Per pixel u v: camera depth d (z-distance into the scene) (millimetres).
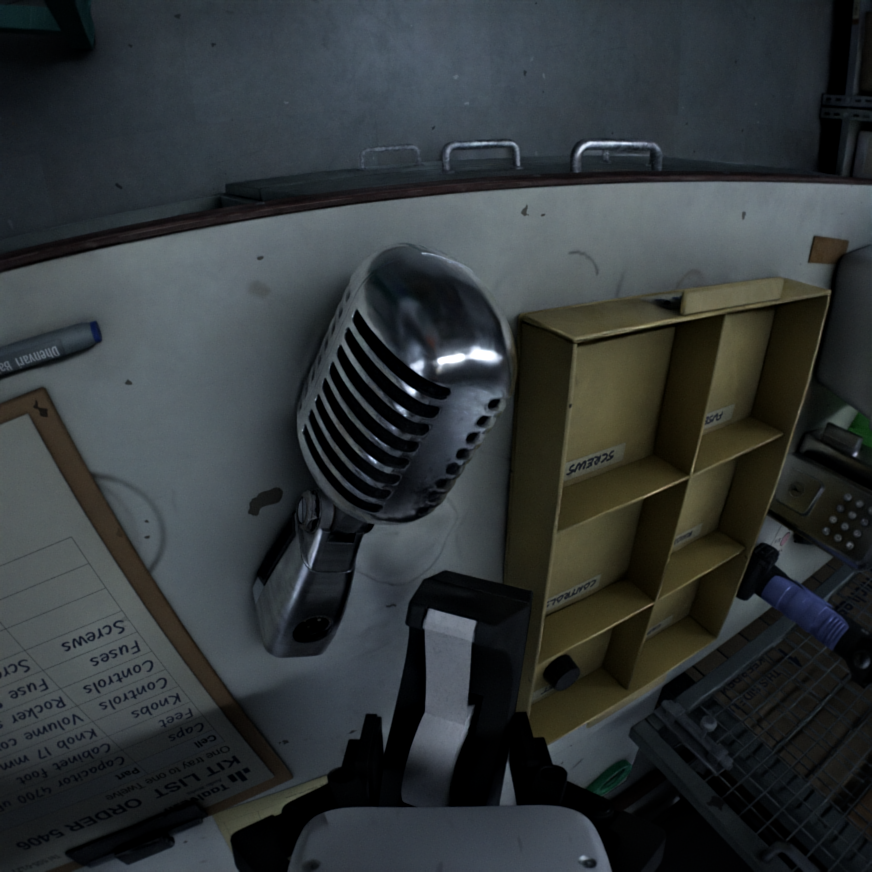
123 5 728
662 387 350
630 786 1170
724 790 1177
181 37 796
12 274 164
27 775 246
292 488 257
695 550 459
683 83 1313
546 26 1079
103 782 273
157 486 224
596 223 273
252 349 219
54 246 171
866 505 416
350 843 148
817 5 1412
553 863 137
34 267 167
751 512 445
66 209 833
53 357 175
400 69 993
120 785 280
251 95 895
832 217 379
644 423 357
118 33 746
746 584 509
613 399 331
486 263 253
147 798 295
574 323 257
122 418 205
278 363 227
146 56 784
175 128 862
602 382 320
